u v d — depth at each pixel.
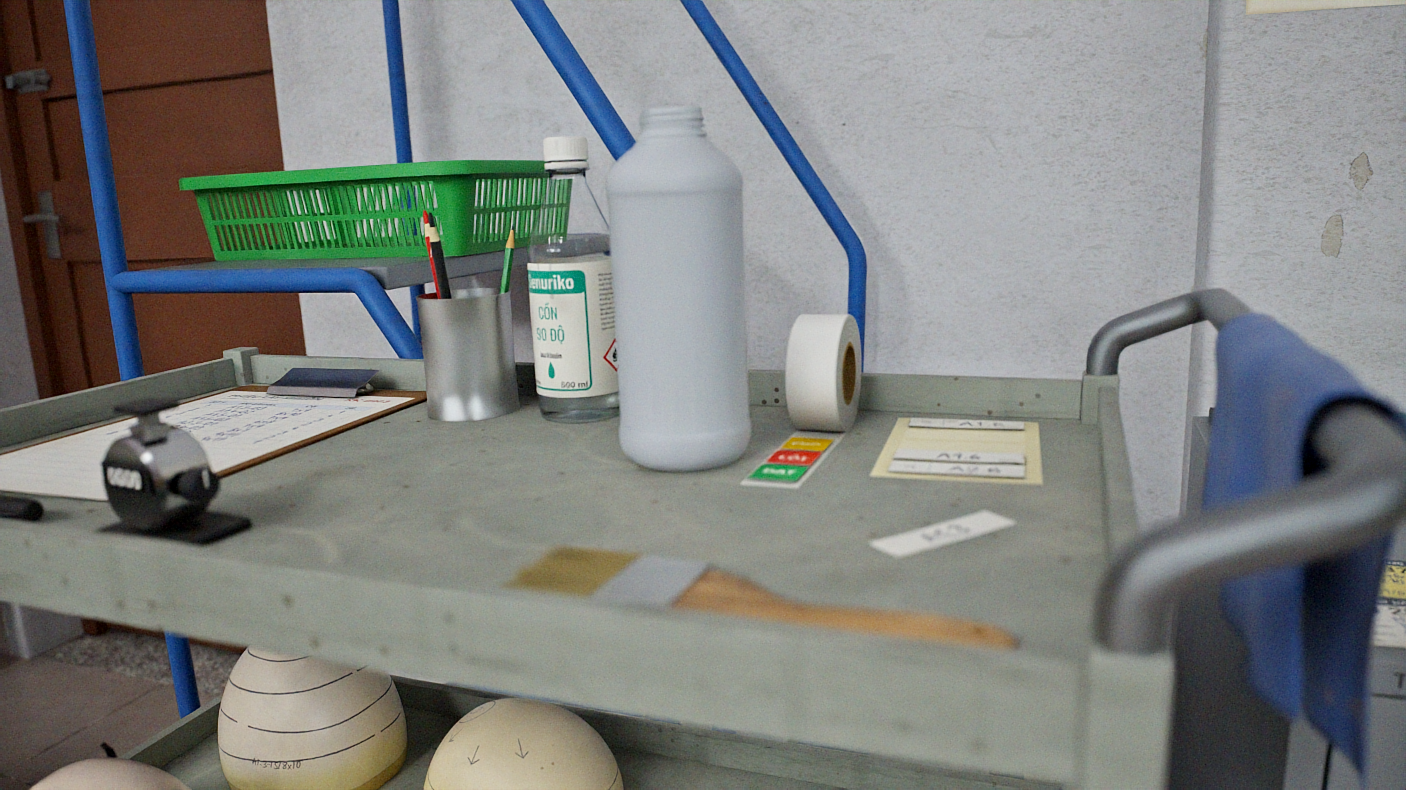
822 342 0.668
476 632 0.376
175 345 2.135
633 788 0.852
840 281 1.386
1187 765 1.035
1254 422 0.407
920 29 1.277
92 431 0.784
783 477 0.592
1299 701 0.340
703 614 0.349
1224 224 1.093
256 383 0.981
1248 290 1.099
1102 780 0.299
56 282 2.208
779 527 0.514
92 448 0.728
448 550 0.500
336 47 1.600
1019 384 0.717
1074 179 1.249
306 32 1.615
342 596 0.397
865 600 0.421
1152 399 1.272
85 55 1.007
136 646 2.317
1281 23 1.032
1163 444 1.279
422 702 0.992
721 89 1.388
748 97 1.302
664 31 1.399
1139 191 1.225
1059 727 0.302
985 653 0.311
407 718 0.981
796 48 1.339
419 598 0.383
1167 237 1.225
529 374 0.863
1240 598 0.420
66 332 2.231
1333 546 0.265
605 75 1.445
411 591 0.383
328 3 1.588
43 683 2.144
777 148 1.377
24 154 2.161
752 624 0.339
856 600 0.421
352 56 1.593
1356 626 0.363
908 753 0.322
